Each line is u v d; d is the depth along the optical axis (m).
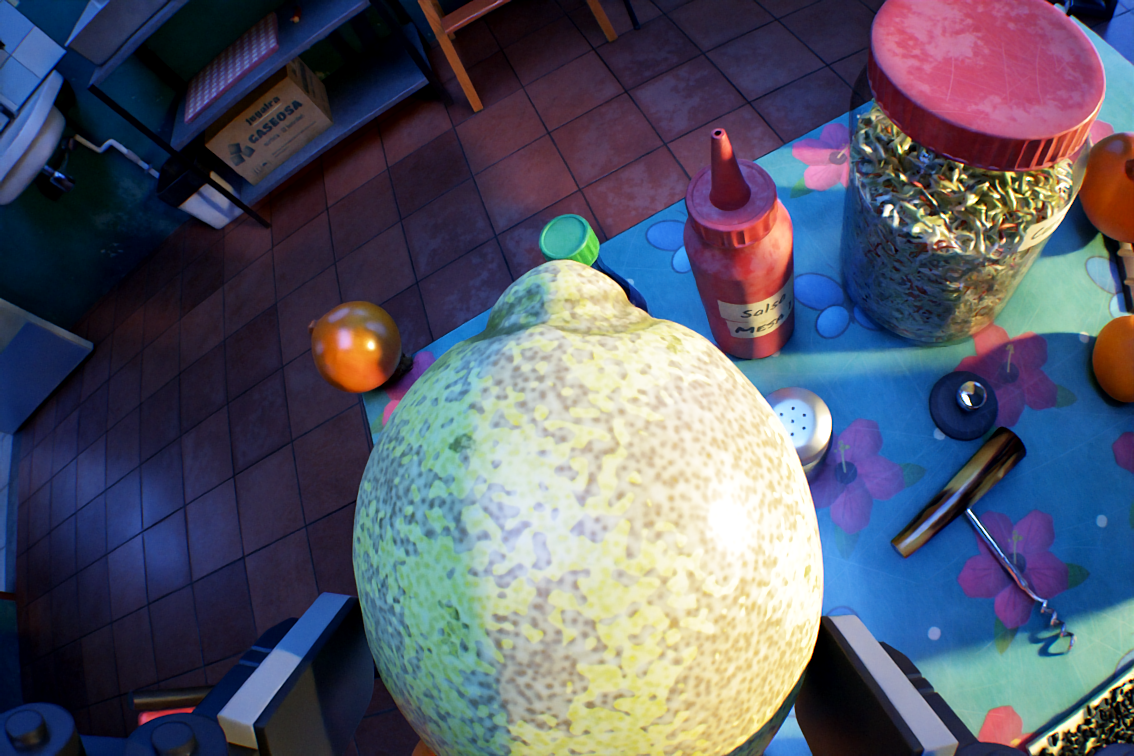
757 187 0.285
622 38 1.667
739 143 1.385
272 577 1.401
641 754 0.063
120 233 2.101
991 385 0.348
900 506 0.345
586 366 0.072
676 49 1.575
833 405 0.383
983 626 0.300
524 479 0.064
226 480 1.578
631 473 0.064
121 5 1.144
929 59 0.220
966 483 0.315
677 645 0.061
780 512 0.071
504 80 1.772
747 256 0.301
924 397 0.362
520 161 1.607
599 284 0.084
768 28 1.495
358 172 1.855
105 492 1.799
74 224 1.952
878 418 0.369
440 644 0.064
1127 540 0.279
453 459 0.068
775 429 0.078
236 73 1.503
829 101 1.342
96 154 1.774
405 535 0.068
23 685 1.667
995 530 0.317
